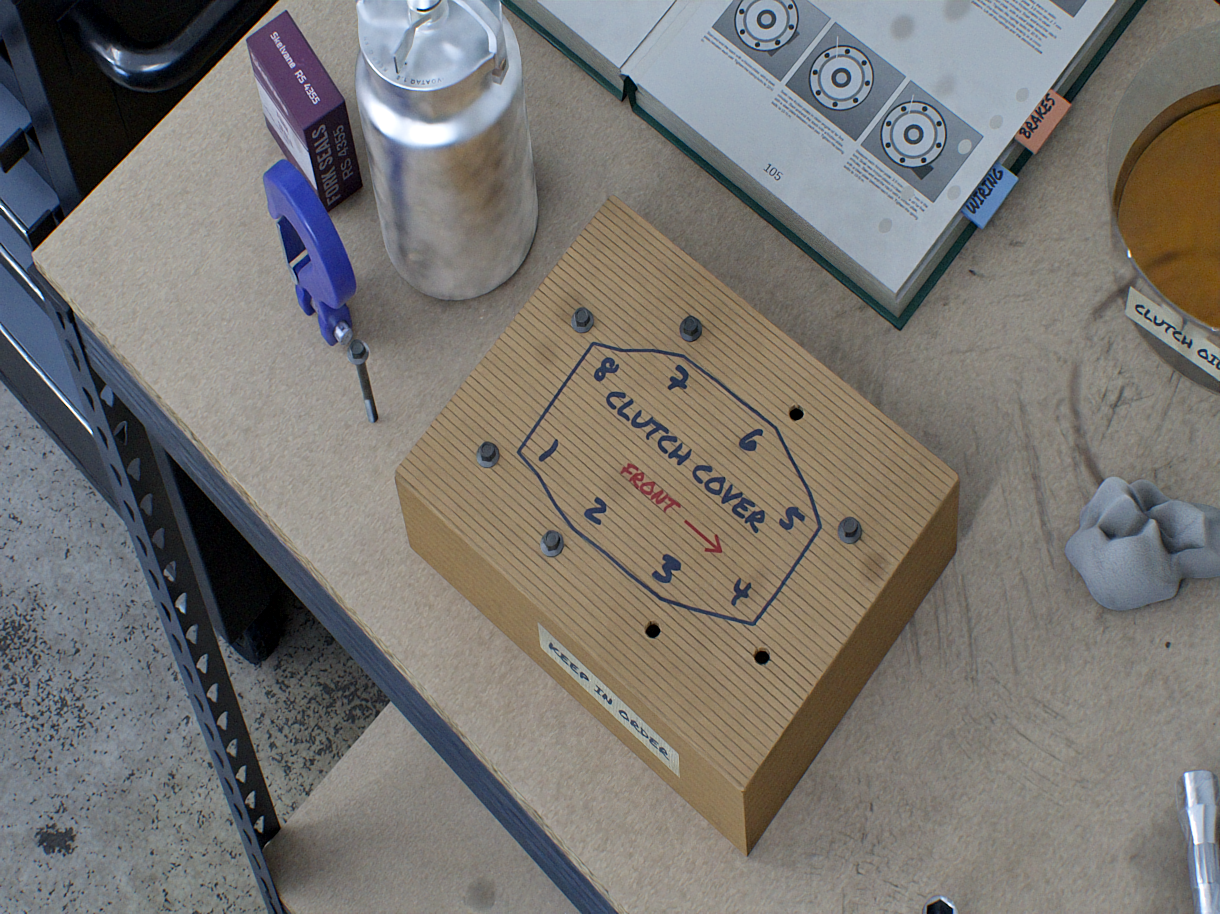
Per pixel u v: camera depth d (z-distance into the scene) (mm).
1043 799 1405
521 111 1508
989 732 1424
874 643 1423
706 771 1372
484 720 1455
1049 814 1401
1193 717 1417
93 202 1631
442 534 1452
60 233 1623
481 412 1461
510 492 1438
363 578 1500
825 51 1602
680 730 1368
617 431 1448
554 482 1438
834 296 1552
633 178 1602
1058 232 1557
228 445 1546
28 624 2559
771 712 1367
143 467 1822
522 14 1660
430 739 1519
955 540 1461
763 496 1422
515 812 1464
